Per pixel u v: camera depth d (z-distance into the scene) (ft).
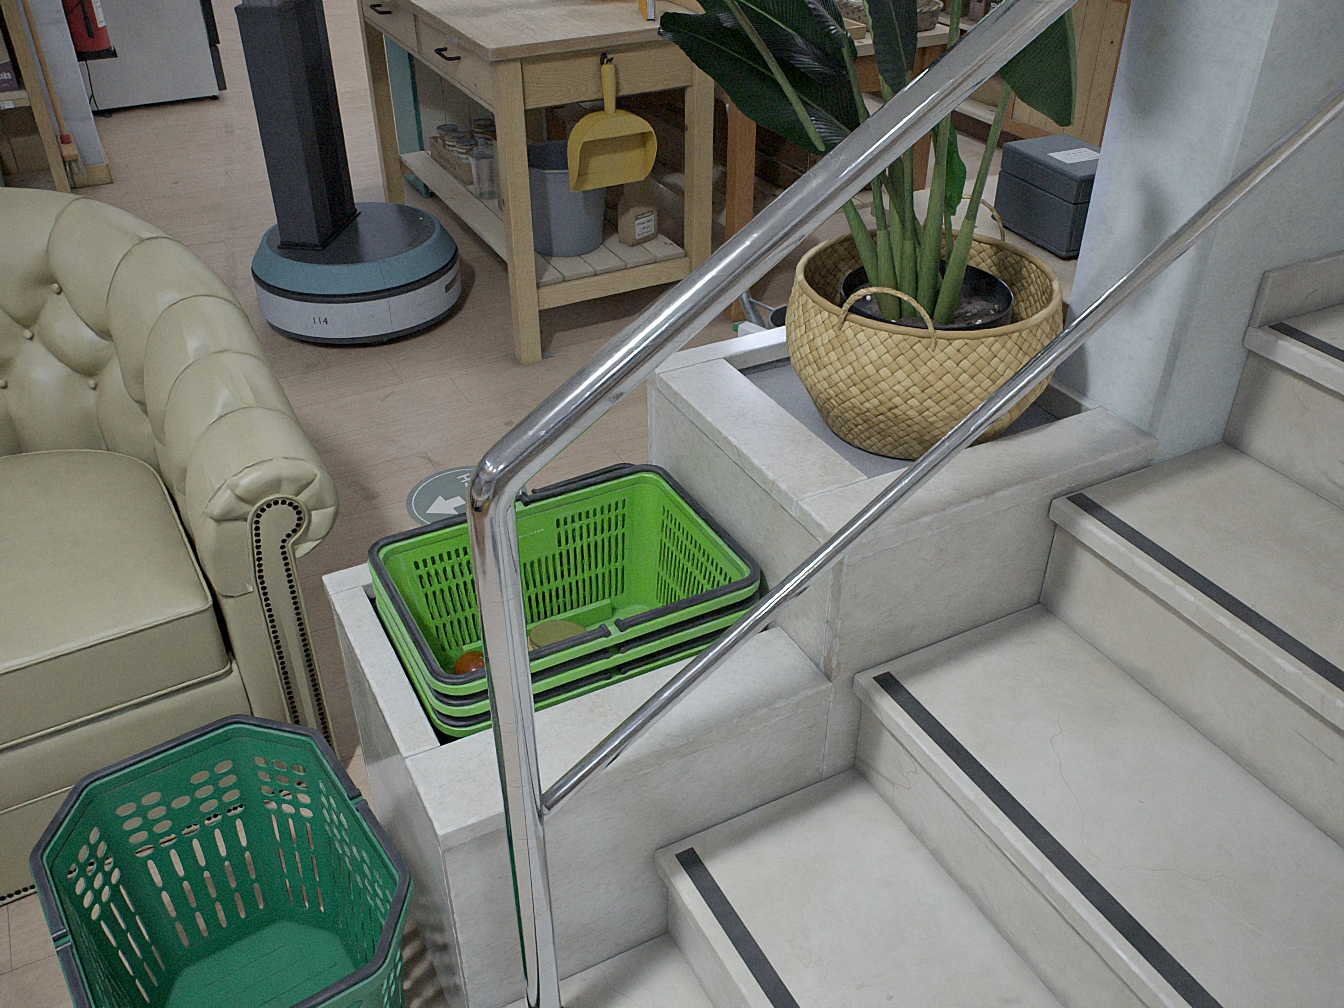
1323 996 3.717
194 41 17.896
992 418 4.130
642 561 6.008
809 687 4.892
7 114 14.318
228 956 5.860
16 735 5.706
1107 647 5.011
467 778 4.489
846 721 5.120
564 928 4.928
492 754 4.590
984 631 5.179
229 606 5.942
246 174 15.602
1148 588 4.615
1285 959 3.827
